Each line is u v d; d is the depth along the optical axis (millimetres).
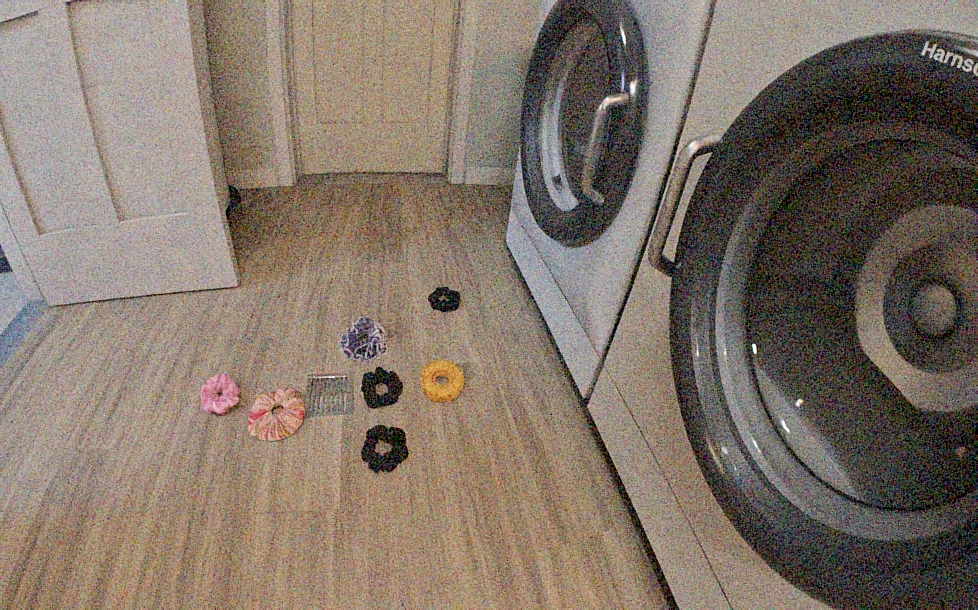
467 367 928
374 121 1684
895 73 177
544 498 691
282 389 758
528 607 536
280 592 486
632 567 597
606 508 687
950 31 144
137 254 842
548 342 1041
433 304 1073
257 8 1176
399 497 653
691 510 495
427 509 645
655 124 547
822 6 252
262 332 905
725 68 395
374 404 784
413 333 993
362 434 740
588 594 558
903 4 175
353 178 1747
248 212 1388
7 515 379
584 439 809
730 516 375
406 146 1796
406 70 1601
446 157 1854
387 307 1058
